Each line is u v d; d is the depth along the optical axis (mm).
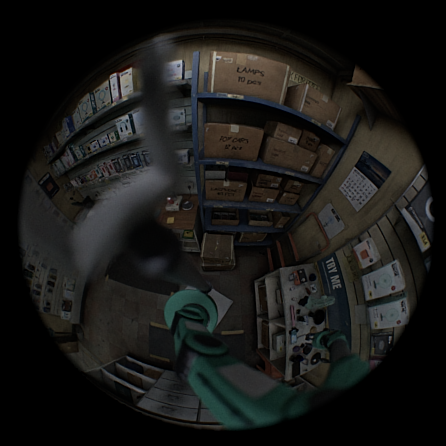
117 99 239
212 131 540
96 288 990
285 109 358
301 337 460
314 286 685
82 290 769
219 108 612
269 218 1498
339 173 566
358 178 400
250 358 803
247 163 679
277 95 317
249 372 81
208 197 1021
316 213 886
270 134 600
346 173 499
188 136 793
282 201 1089
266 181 909
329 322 459
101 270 1212
